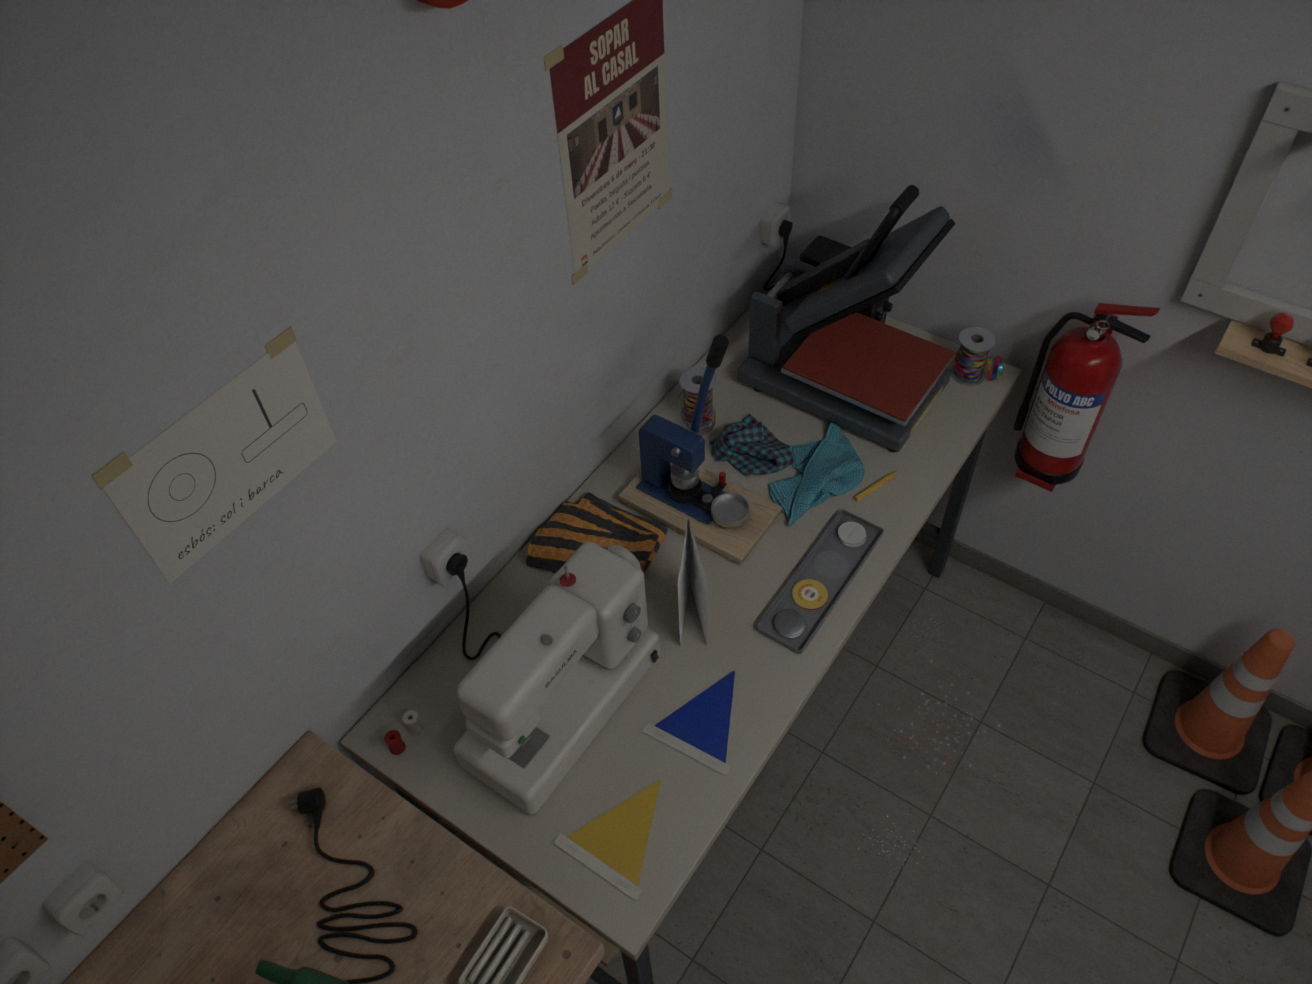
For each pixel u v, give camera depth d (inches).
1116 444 96.05
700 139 80.11
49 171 39.69
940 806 101.23
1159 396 89.95
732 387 94.58
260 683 63.43
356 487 63.13
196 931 61.39
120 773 56.65
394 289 58.50
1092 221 82.79
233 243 48.11
